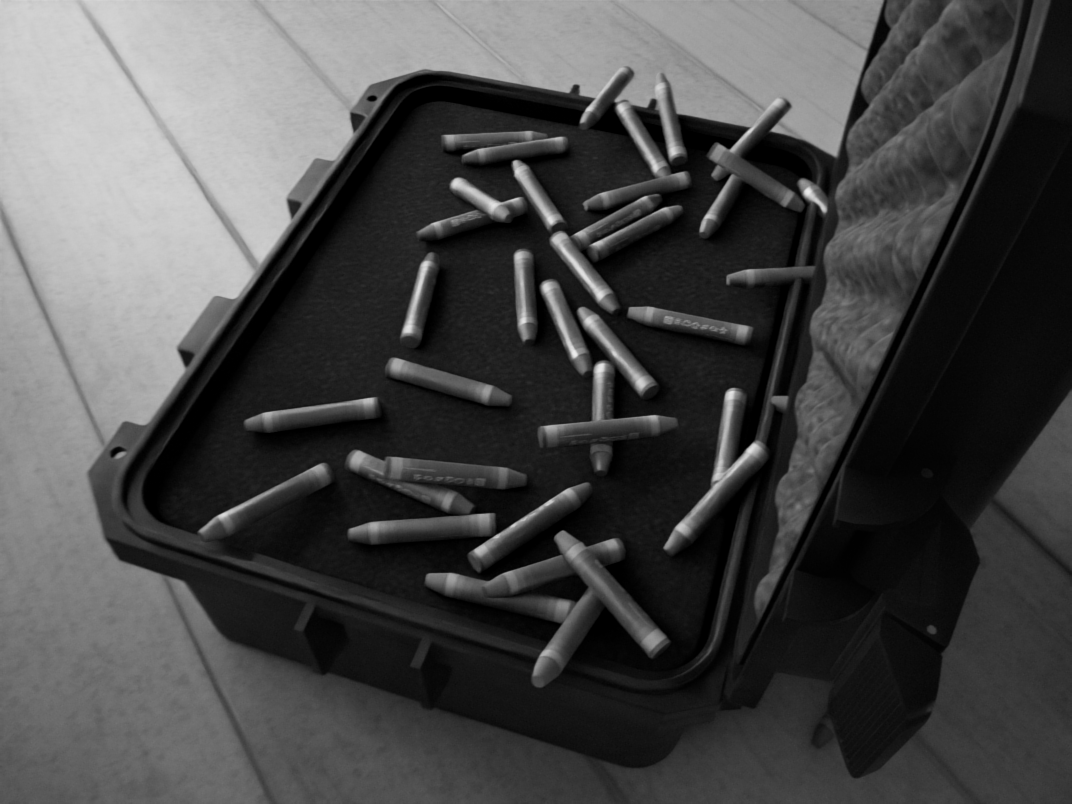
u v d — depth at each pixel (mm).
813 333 494
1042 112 163
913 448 254
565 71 931
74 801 513
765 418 501
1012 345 219
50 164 850
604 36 969
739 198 630
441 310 570
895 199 376
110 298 747
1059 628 572
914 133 301
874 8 1004
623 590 432
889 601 234
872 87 579
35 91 921
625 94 907
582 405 526
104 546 611
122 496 473
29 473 646
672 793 516
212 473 499
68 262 772
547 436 485
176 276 761
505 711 509
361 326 562
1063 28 161
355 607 440
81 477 644
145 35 979
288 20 993
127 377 697
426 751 531
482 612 451
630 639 442
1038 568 598
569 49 955
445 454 506
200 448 509
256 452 508
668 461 503
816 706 545
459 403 527
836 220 566
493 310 569
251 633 544
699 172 647
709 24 983
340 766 526
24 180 837
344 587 448
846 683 251
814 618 284
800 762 526
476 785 519
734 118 884
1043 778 518
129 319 733
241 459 505
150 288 753
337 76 929
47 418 674
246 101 905
